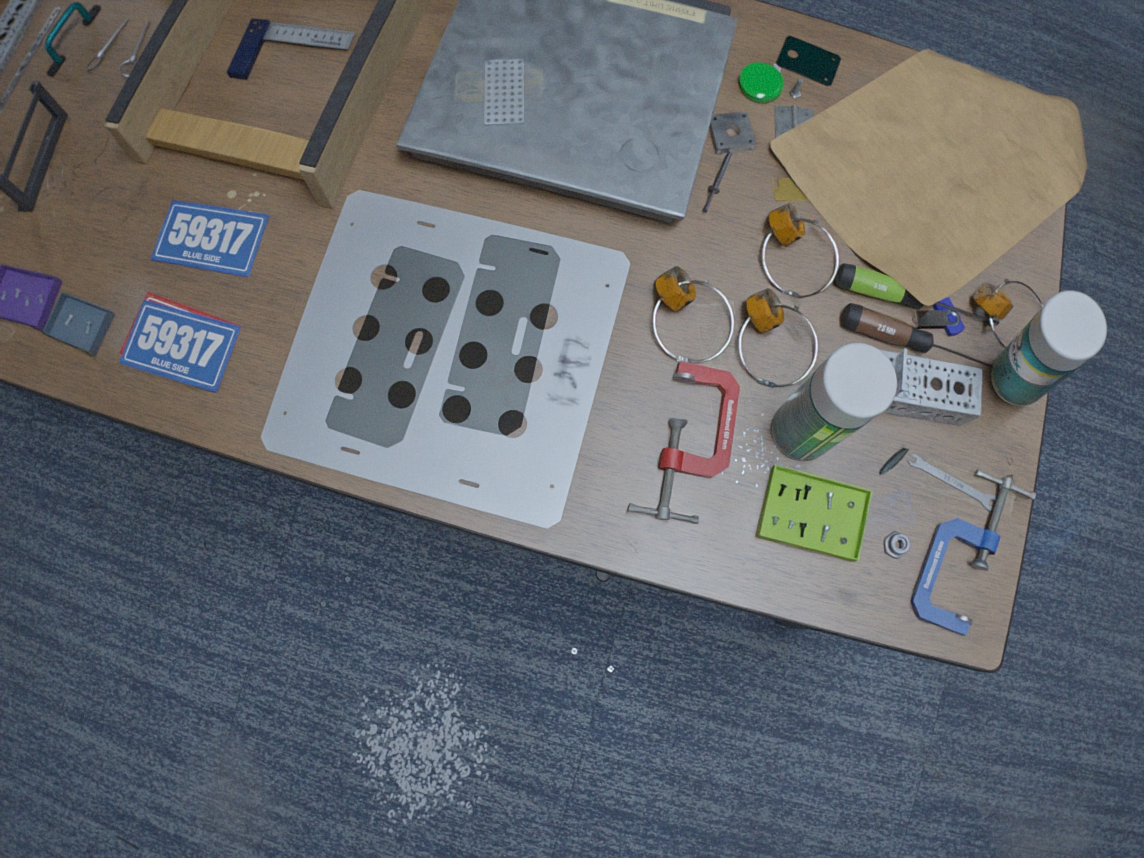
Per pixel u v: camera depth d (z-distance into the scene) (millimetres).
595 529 838
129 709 1488
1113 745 1499
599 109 884
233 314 878
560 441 854
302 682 1509
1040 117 946
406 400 862
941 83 953
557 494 843
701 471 837
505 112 878
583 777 1484
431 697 1508
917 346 867
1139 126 1799
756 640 1540
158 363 861
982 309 894
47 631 1513
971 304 895
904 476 854
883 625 822
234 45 951
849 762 1494
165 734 1480
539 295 885
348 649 1524
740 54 955
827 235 891
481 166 872
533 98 885
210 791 1461
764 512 837
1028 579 1569
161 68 874
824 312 889
